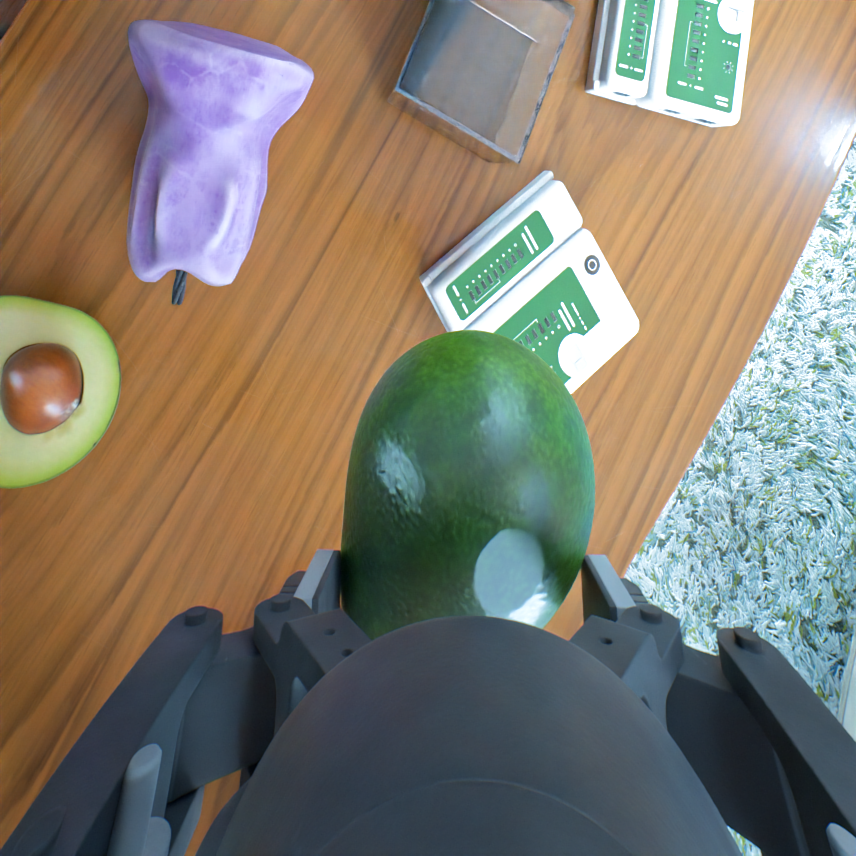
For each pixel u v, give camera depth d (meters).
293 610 0.155
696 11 0.426
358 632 0.132
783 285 0.444
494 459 0.173
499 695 0.070
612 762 0.066
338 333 0.409
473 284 0.396
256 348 0.403
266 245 0.409
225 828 0.102
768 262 0.444
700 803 0.075
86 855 0.106
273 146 0.415
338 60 0.424
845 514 1.267
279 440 0.400
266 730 0.146
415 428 0.180
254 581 0.391
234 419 0.398
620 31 0.420
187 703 0.143
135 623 0.383
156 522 0.388
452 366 0.191
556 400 0.190
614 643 0.130
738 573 1.236
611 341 0.401
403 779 0.061
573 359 0.398
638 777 0.067
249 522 0.394
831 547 1.262
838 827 0.112
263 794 0.074
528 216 0.403
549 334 0.397
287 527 0.396
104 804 0.108
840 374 1.294
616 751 0.068
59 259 0.395
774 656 0.144
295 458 0.400
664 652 0.140
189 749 0.142
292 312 0.407
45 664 0.377
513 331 0.395
